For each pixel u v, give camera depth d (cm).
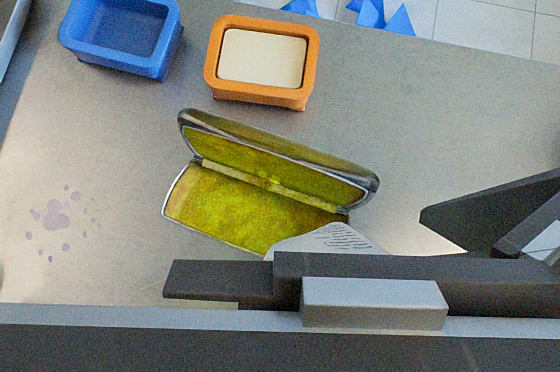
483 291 7.2
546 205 15.1
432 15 142.0
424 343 6.4
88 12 39.0
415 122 39.1
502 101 39.6
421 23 141.3
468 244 23.8
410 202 37.3
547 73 40.3
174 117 38.9
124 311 6.8
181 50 40.5
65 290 35.3
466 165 38.2
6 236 36.3
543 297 7.3
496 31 140.9
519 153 38.5
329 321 6.6
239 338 6.3
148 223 36.7
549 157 38.4
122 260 35.9
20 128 38.5
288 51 37.1
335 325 6.7
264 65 36.8
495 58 40.7
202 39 40.8
